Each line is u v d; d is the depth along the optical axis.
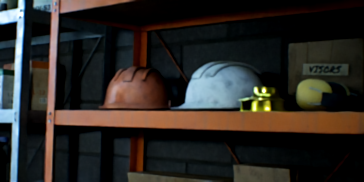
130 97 1.684
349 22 1.613
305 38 1.702
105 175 2.175
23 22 1.910
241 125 1.329
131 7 1.834
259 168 1.574
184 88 1.992
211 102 1.482
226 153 1.861
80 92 2.344
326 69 1.457
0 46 2.687
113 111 1.606
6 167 2.407
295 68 1.532
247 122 1.319
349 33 1.612
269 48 1.782
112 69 2.229
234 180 1.638
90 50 2.329
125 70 1.763
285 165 1.641
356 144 1.558
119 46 2.216
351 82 1.417
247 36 1.843
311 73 1.486
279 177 1.530
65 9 1.774
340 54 1.442
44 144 2.478
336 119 1.178
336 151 1.616
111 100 1.712
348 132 1.159
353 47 1.420
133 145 2.074
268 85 1.776
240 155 1.827
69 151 2.374
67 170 2.368
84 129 2.313
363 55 1.403
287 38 1.742
